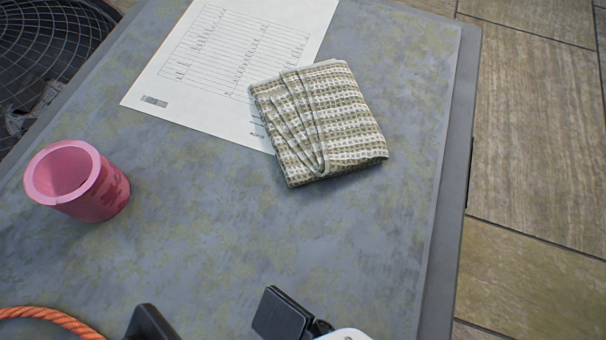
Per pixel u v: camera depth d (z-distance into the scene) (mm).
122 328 303
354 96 410
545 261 936
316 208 367
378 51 478
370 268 343
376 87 449
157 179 368
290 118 396
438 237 380
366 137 384
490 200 1006
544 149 1104
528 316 867
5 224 335
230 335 307
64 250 328
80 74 441
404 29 503
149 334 138
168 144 388
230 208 360
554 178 1058
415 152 409
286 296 212
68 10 809
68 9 808
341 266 342
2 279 313
